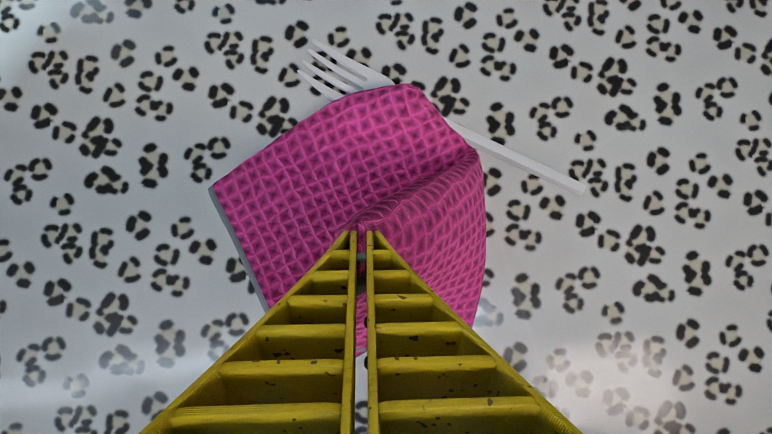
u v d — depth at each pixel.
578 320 0.295
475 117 0.304
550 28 0.310
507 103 0.305
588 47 0.309
